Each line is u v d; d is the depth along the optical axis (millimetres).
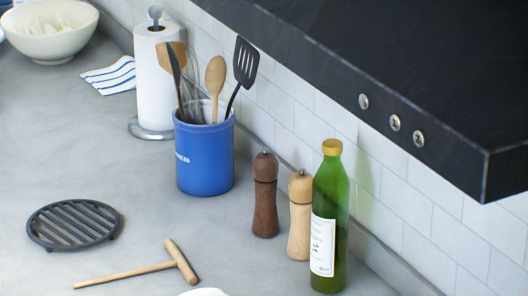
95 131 2516
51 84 2752
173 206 2215
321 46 1063
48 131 2520
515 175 890
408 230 1886
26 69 2839
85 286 1968
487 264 1699
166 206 2215
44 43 2761
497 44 933
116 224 2122
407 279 1899
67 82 2761
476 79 920
